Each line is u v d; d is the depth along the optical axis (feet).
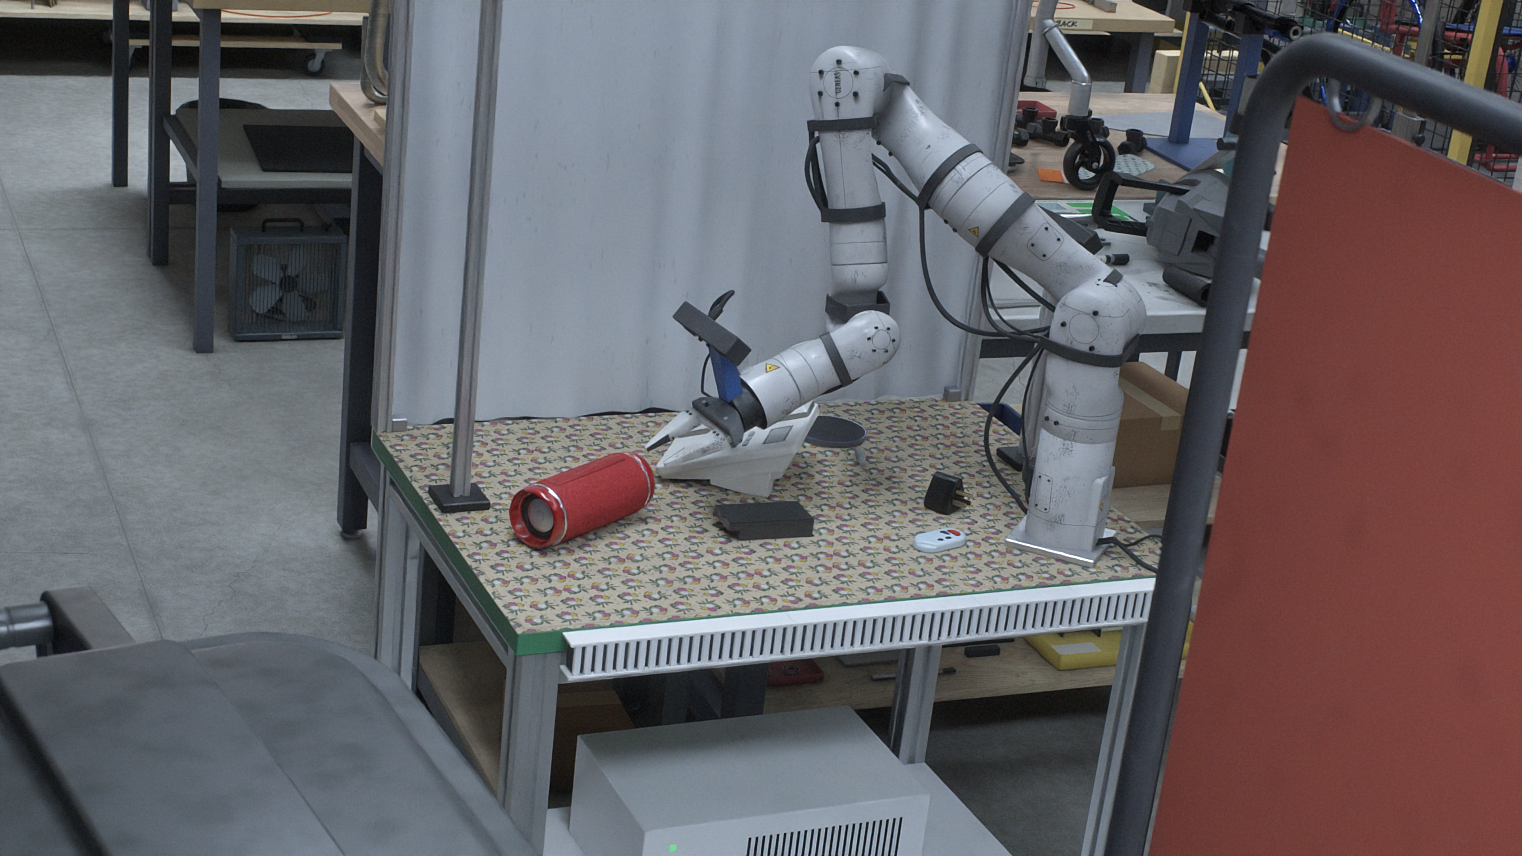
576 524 8.931
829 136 9.360
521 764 8.543
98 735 4.744
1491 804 4.064
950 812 11.175
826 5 10.059
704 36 9.874
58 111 24.110
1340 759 4.455
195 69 26.379
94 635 5.270
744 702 11.733
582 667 8.341
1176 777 4.987
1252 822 4.734
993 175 9.260
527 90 9.676
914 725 11.541
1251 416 4.672
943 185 9.263
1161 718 5.044
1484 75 21.063
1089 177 13.997
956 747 13.398
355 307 14.554
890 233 10.592
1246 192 4.613
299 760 4.859
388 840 4.620
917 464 10.205
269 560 14.737
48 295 18.881
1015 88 10.477
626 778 10.158
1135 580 9.312
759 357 10.625
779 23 10.027
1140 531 9.764
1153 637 4.983
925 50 10.358
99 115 24.133
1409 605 4.245
